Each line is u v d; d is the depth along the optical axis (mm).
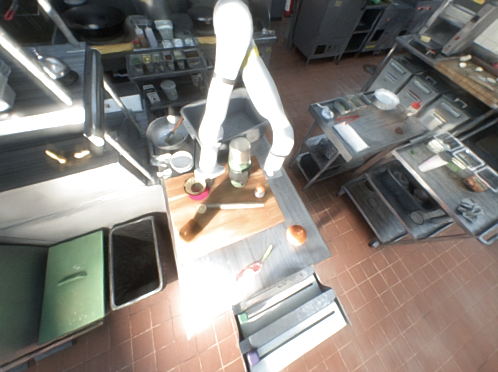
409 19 3214
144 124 1059
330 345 1348
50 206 722
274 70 3106
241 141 611
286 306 606
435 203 1330
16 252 832
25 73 513
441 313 1526
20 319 768
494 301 1614
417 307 1530
